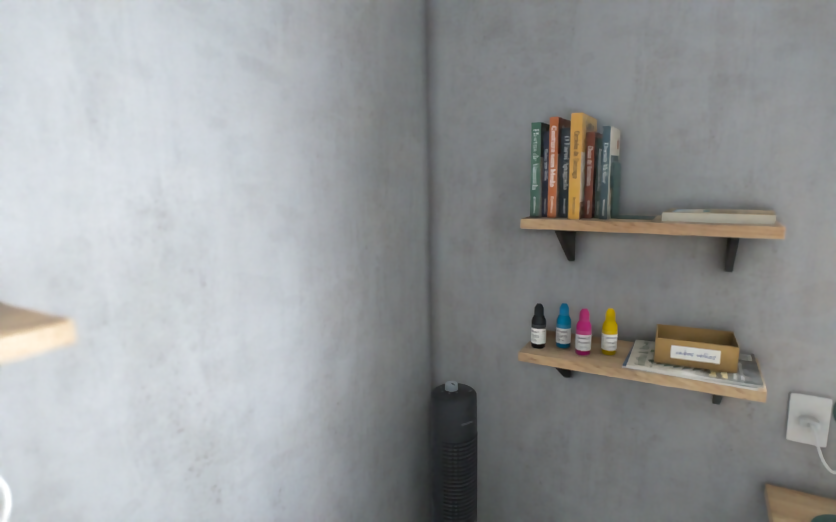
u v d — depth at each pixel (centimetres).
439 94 148.5
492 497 162.5
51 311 66.7
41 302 65.6
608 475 142.3
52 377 67.4
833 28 103.3
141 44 74.5
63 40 65.7
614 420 138.9
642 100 122.5
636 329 132.1
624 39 122.3
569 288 139.0
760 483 123.6
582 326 122.0
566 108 131.6
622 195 128.4
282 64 99.0
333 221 116.2
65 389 68.9
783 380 117.6
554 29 129.8
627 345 130.1
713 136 116.5
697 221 105.3
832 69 104.4
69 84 66.7
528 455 153.6
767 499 116.6
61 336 48.4
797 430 117.2
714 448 127.4
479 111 143.3
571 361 120.4
